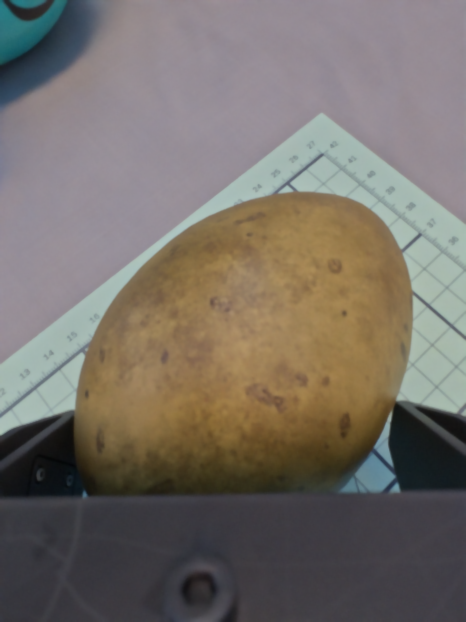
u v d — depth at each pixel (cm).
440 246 15.2
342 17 19.4
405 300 9.1
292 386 7.0
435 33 18.8
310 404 7.1
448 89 17.8
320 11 19.6
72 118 18.2
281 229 8.1
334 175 16.4
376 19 19.3
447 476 7.5
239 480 7.1
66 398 14.0
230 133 17.6
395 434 10.1
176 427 7.1
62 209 16.7
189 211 16.4
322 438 7.2
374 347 7.9
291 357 7.1
